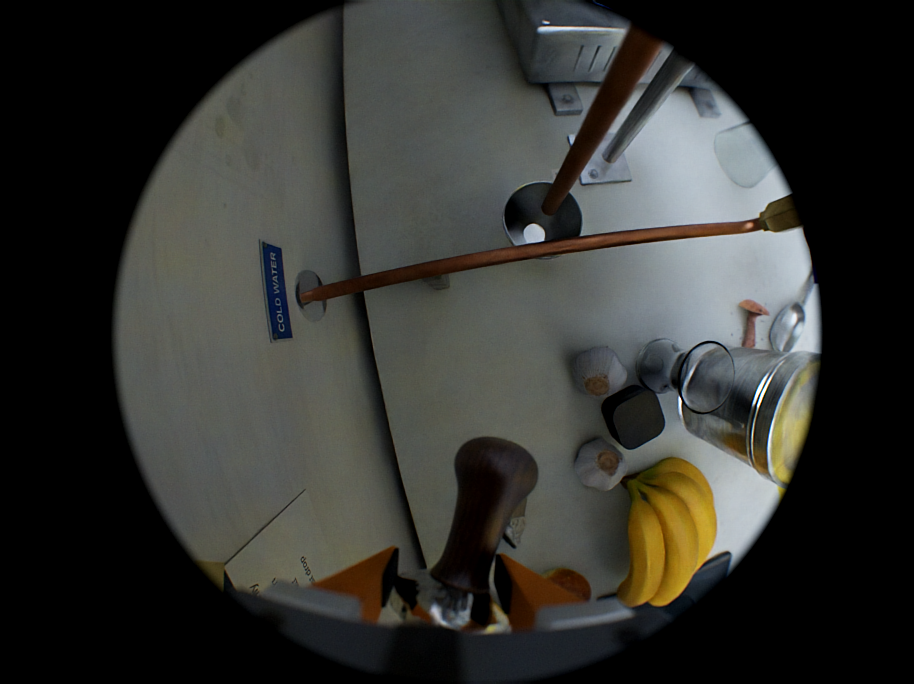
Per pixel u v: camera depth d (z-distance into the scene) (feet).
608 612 0.194
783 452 0.517
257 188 0.573
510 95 0.942
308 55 0.795
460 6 0.929
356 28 0.959
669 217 0.928
